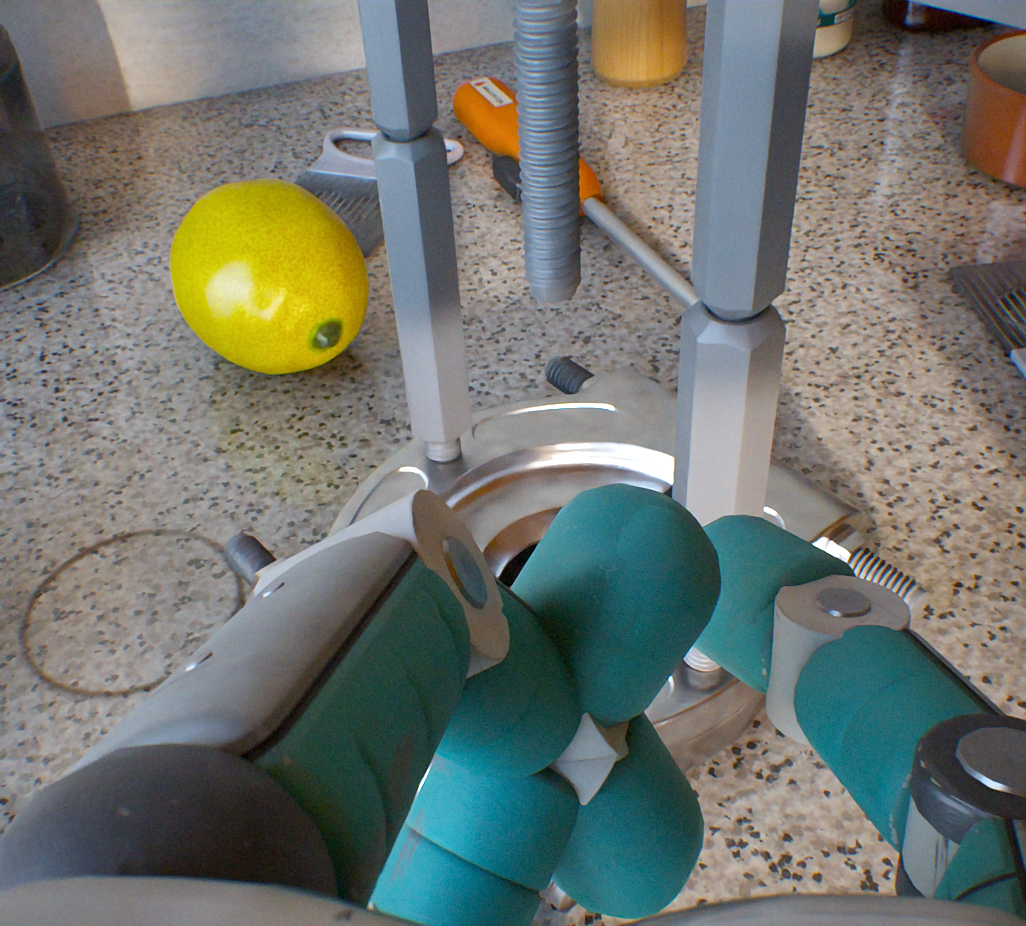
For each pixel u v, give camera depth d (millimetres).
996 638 365
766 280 241
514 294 523
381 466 399
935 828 113
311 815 67
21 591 405
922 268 519
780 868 313
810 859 314
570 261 294
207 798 60
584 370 446
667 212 568
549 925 305
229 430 464
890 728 125
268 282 438
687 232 553
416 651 89
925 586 383
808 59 214
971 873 102
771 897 53
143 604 397
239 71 697
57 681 375
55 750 355
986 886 100
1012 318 483
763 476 280
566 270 295
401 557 98
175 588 402
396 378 482
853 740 128
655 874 138
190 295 452
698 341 252
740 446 266
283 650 76
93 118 688
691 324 255
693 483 278
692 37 721
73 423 473
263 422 466
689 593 124
